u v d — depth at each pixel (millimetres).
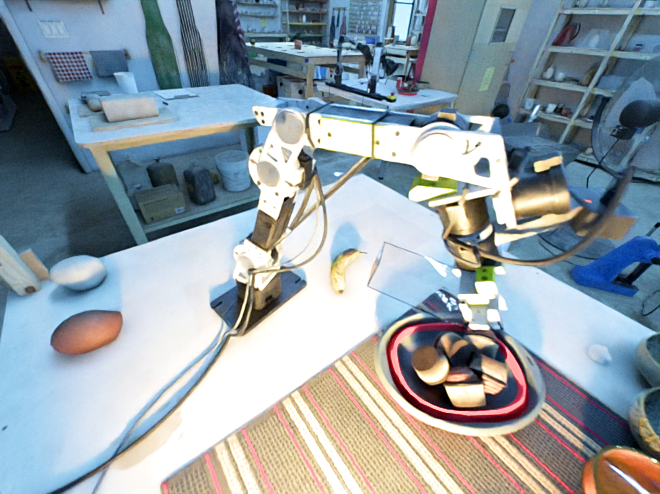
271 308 660
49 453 440
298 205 1045
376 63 2650
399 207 1059
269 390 525
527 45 3935
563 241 2232
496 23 2931
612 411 514
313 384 534
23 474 419
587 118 3519
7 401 496
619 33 2971
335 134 344
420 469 438
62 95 2533
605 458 436
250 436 465
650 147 1802
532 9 3764
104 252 1981
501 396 522
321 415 493
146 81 2835
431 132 295
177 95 1970
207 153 3441
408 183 2992
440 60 3212
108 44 2541
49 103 2503
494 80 3484
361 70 4671
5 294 1665
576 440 476
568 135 3923
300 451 451
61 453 441
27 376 530
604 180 3226
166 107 1784
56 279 651
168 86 2917
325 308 678
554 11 3605
